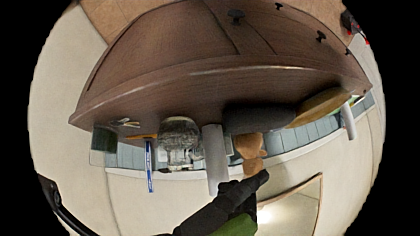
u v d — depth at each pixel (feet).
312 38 0.454
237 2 0.789
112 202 1.355
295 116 0.562
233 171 1.415
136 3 1.098
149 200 1.394
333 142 1.261
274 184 1.295
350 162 0.897
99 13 0.788
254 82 0.388
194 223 0.189
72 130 0.952
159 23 0.737
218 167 0.679
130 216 1.252
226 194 0.276
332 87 0.389
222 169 0.678
